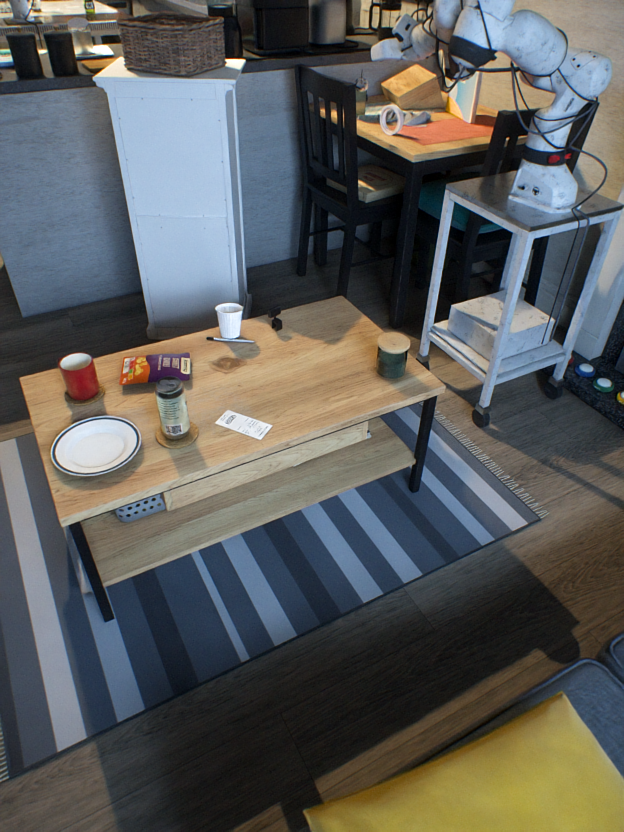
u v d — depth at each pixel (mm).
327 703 1377
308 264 3077
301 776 1260
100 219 2551
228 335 1737
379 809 741
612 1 2052
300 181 2896
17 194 2345
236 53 2465
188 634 1495
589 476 1948
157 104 1945
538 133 1625
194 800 1223
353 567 1656
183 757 1284
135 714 1346
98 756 1283
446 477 1925
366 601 1575
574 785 752
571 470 1967
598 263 1895
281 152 2765
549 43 1441
